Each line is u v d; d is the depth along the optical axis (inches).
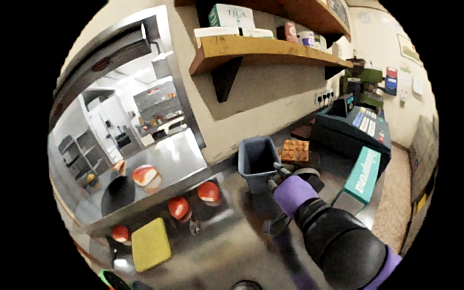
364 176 5.25
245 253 9.22
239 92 18.04
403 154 37.70
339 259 2.08
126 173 14.91
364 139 13.32
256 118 22.05
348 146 16.18
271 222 7.01
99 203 8.68
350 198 4.99
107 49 5.70
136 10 4.79
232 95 17.61
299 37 14.00
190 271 7.53
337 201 5.98
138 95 78.11
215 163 19.96
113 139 109.24
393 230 14.30
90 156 45.51
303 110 30.19
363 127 13.55
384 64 34.61
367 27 28.42
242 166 14.11
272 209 13.24
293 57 11.79
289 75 22.39
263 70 18.64
